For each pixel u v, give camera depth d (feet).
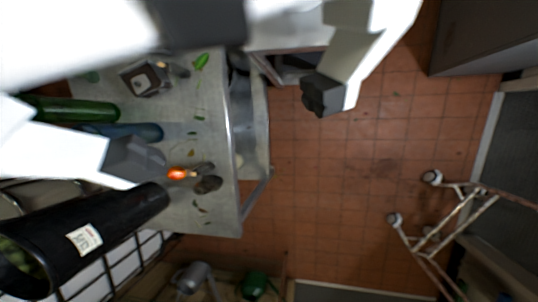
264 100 3.870
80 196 3.094
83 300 3.323
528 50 2.312
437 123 3.987
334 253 5.400
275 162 4.920
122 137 0.203
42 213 1.376
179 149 2.086
